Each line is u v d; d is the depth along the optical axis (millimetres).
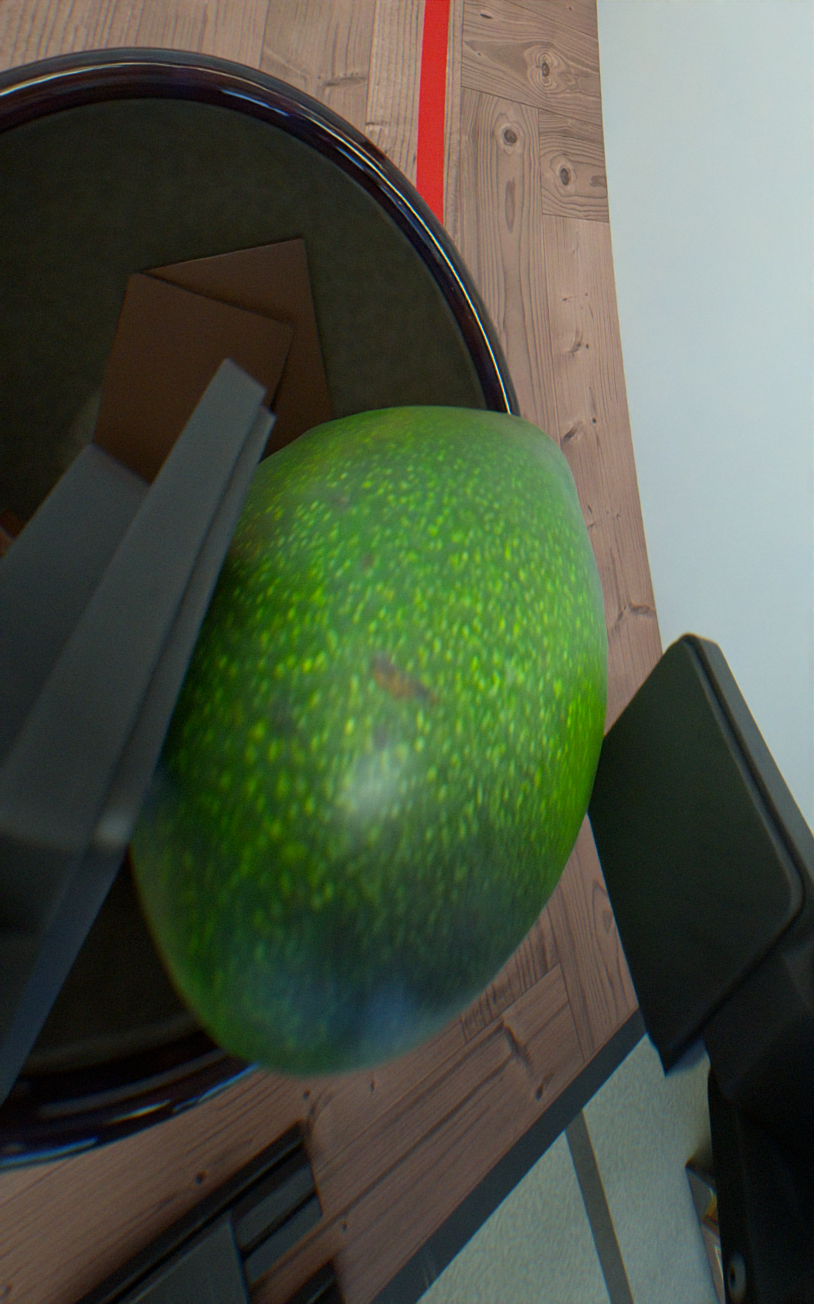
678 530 468
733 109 489
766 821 53
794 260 437
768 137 465
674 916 50
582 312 505
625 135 565
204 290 177
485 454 70
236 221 198
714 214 487
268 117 152
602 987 288
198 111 149
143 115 134
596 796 66
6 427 118
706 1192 647
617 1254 511
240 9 293
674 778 62
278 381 214
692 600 450
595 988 284
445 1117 174
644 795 63
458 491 60
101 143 127
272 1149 110
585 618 66
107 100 107
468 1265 369
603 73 599
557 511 75
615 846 60
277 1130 117
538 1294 401
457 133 435
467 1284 353
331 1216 112
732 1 506
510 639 52
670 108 533
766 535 419
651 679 74
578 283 510
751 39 488
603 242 550
